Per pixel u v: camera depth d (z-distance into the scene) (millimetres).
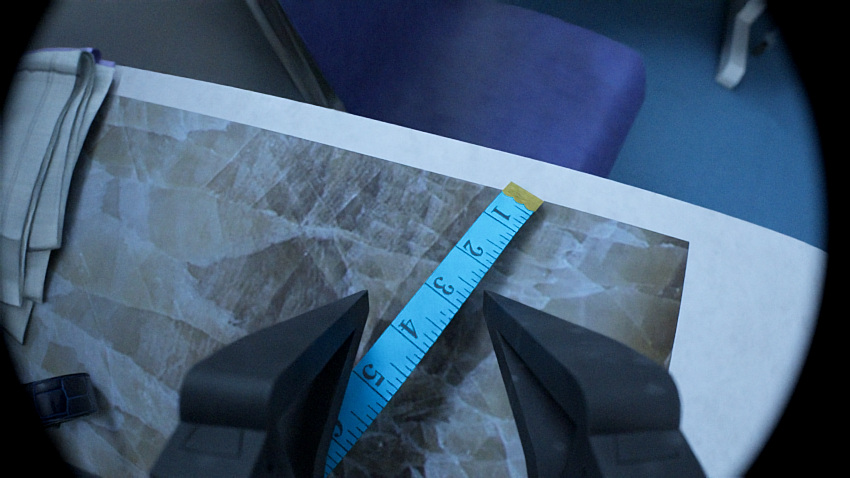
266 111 173
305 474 90
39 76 165
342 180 163
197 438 64
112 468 141
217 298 155
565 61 621
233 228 161
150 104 178
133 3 356
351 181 163
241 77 577
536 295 148
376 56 560
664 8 1148
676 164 1032
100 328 155
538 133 599
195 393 68
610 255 150
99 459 142
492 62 640
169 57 436
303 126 171
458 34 659
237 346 83
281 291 154
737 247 148
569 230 153
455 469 136
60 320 157
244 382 69
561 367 75
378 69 587
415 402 142
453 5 655
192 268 159
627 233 152
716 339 141
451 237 155
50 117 162
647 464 57
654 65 1103
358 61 520
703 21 1132
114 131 176
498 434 138
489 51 645
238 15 506
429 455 138
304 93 627
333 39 443
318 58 427
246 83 595
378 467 138
